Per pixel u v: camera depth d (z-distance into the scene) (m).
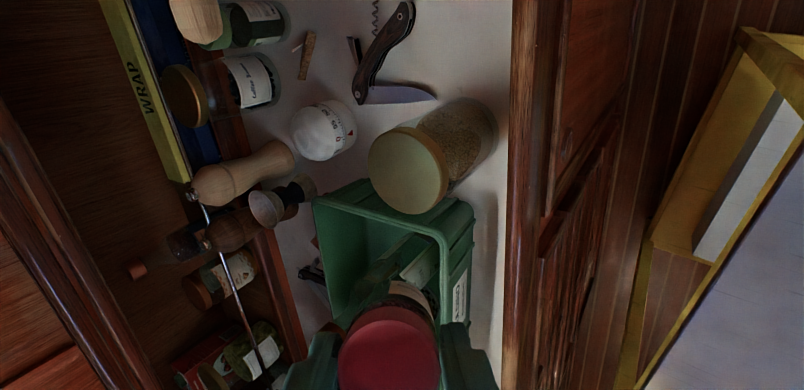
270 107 0.530
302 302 0.722
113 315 0.466
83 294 0.448
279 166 0.530
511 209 0.340
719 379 0.436
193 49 0.494
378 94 0.404
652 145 1.064
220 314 0.939
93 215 0.685
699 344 0.432
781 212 0.341
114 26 0.549
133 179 0.728
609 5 0.556
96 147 0.671
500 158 0.368
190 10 0.209
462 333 0.154
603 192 0.999
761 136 0.742
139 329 0.786
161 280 0.806
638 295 0.849
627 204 1.167
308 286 0.683
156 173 0.761
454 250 0.375
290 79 0.484
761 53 0.569
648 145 1.070
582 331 1.452
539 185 0.360
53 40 0.601
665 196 0.981
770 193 0.345
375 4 0.373
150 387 0.519
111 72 0.670
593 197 0.778
